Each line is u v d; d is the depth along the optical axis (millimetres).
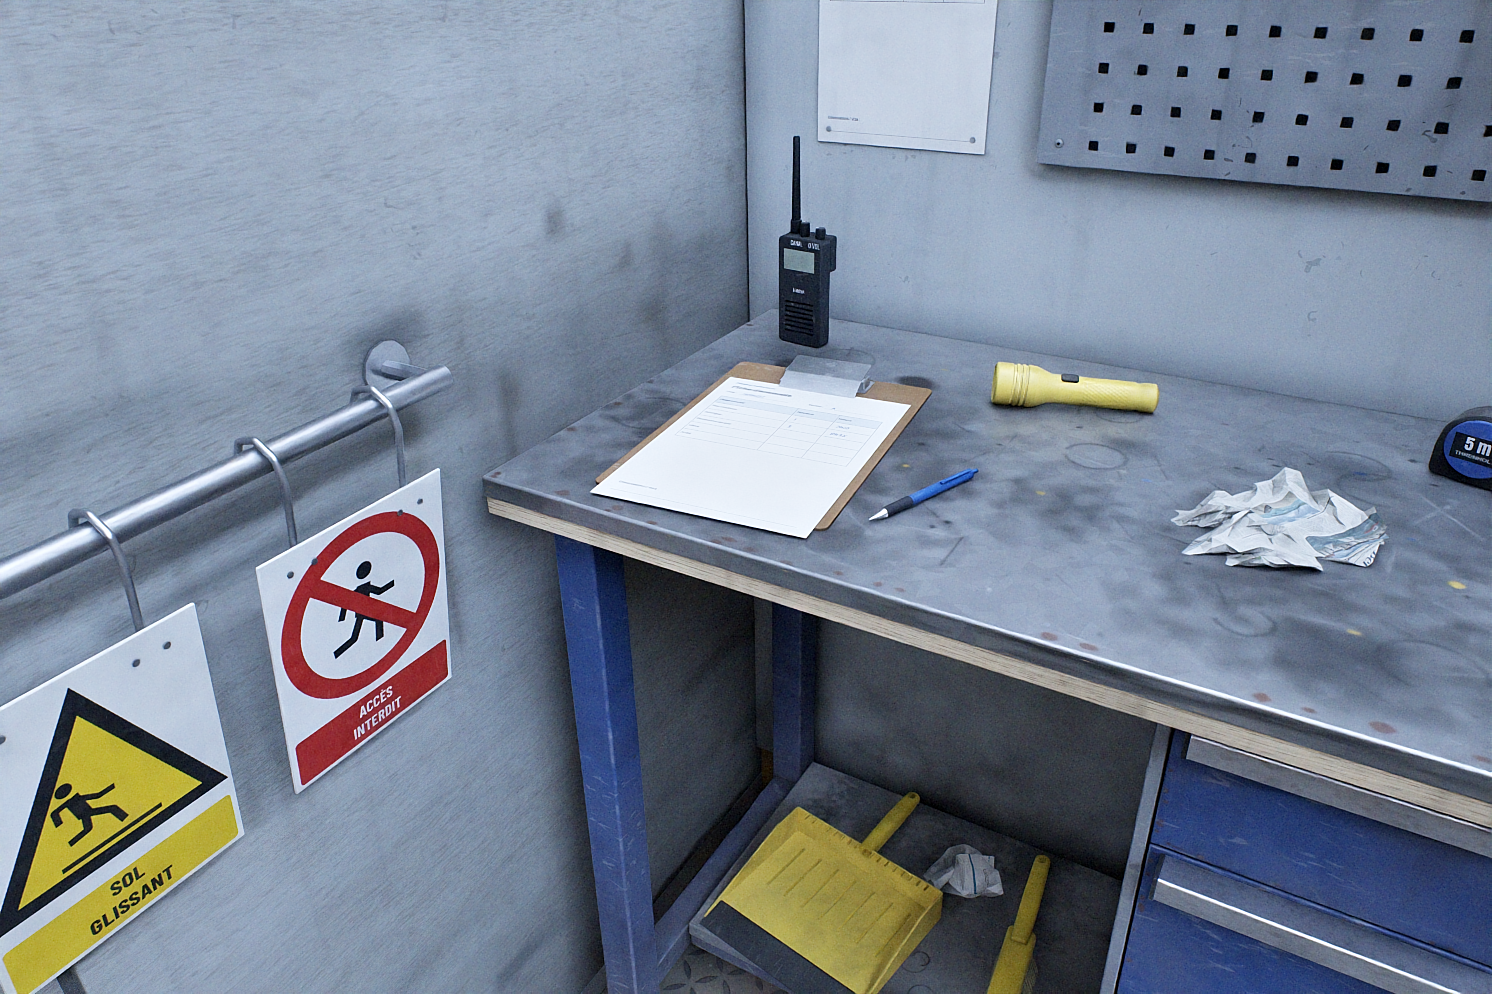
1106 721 1428
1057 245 1198
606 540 955
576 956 1451
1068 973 1352
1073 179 1160
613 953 1341
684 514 932
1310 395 1127
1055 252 1203
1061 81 1105
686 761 1604
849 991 1328
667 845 1613
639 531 925
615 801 1201
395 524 874
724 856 1561
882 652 1581
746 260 1419
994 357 1249
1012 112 1163
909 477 985
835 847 1526
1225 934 879
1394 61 954
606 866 1266
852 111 1254
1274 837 818
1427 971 776
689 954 1590
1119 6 1049
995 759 1554
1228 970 893
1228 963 890
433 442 998
